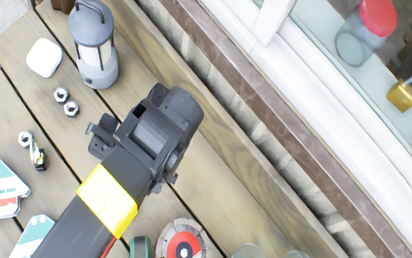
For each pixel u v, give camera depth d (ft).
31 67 2.602
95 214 1.019
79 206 1.016
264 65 1.938
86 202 1.025
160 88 1.723
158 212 2.482
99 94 2.727
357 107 1.789
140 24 2.483
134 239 2.183
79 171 2.469
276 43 1.954
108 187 1.050
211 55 2.070
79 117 2.599
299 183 2.297
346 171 1.874
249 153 2.294
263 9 1.765
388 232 1.798
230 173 2.686
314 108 1.859
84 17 2.196
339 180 1.842
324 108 1.872
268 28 1.813
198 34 2.052
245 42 1.955
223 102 2.476
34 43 2.725
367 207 1.822
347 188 1.836
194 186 2.595
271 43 1.947
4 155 2.395
